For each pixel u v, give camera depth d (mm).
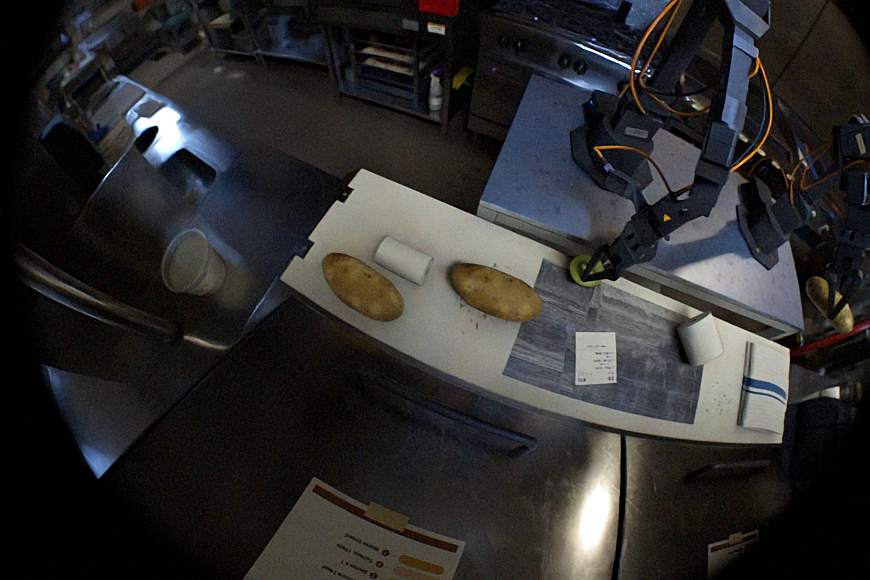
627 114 453
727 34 206
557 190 506
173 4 2067
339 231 460
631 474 239
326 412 252
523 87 1271
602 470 247
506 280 381
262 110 1952
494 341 389
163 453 117
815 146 1028
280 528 121
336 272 365
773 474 164
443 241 469
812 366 682
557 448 275
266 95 2062
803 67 859
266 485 154
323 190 516
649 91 383
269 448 190
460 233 479
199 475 124
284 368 277
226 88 2129
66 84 995
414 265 393
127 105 642
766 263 451
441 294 421
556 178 521
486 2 1378
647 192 530
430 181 1689
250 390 234
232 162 534
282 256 437
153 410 235
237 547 81
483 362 371
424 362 365
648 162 583
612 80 1096
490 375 362
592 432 300
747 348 373
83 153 289
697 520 148
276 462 180
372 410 274
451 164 1774
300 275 411
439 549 148
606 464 255
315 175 533
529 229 497
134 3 2341
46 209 192
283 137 1798
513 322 406
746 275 439
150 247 347
